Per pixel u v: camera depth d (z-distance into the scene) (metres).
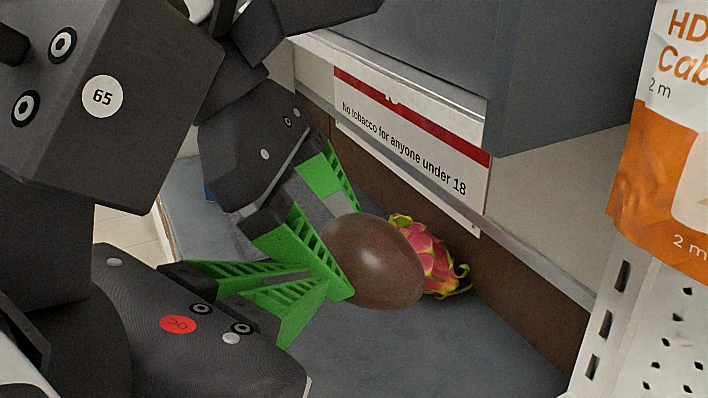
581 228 0.477
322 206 0.847
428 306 0.639
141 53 0.103
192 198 0.884
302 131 0.315
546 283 0.533
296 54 1.051
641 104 0.237
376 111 0.781
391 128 0.751
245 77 0.262
